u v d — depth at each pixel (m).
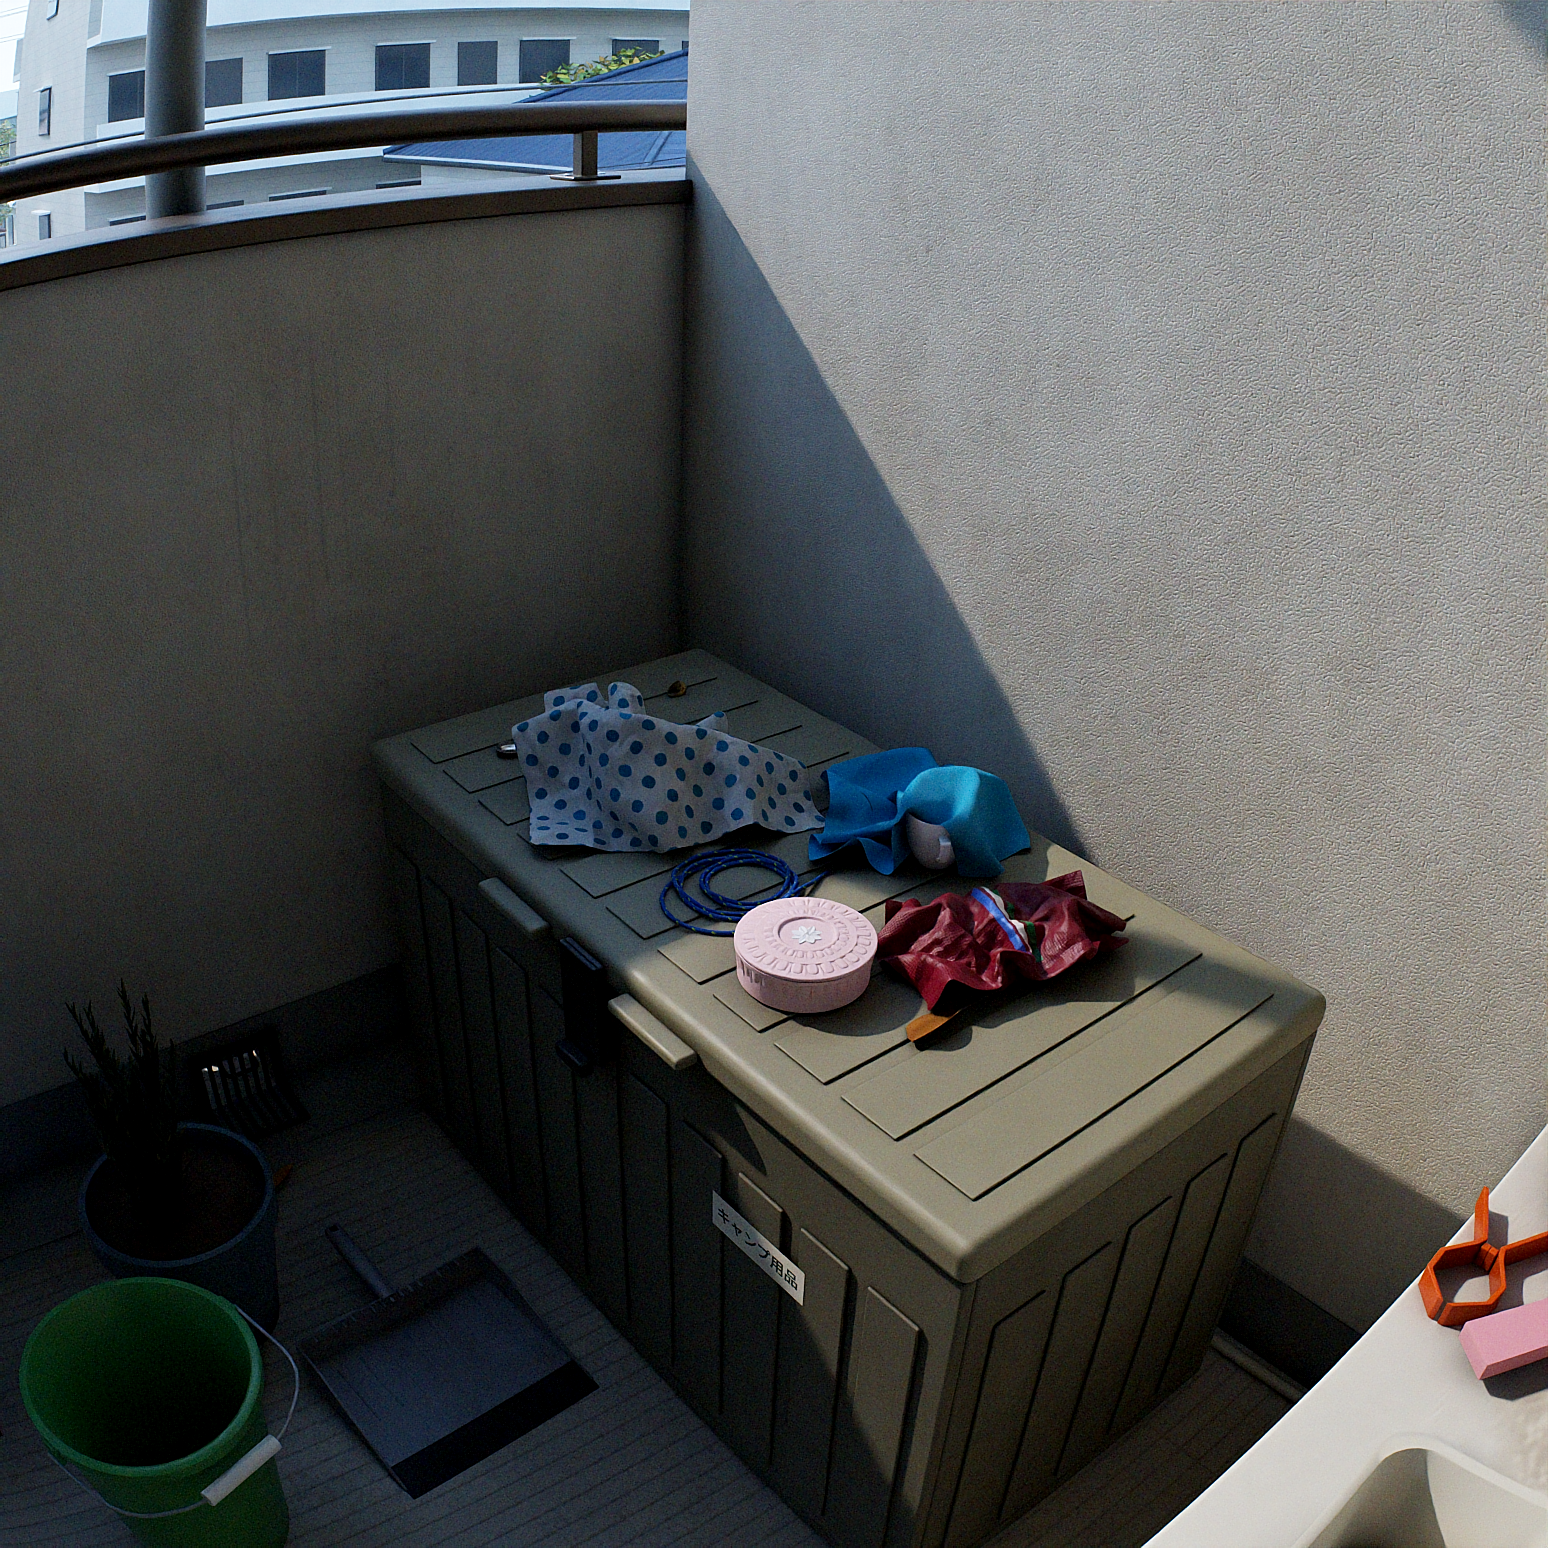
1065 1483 1.327
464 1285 1.549
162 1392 1.232
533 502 1.774
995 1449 1.119
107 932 1.595
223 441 1.473
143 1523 1.051
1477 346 1.001
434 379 1.615
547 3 26.069
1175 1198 1.143
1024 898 1.268
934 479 1.534
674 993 1.171
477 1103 1.622
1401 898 1.202
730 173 1.652
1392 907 1.213
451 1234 1.625
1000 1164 0.995
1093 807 1.481
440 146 23.053
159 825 1.595
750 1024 1.135
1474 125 0.932
